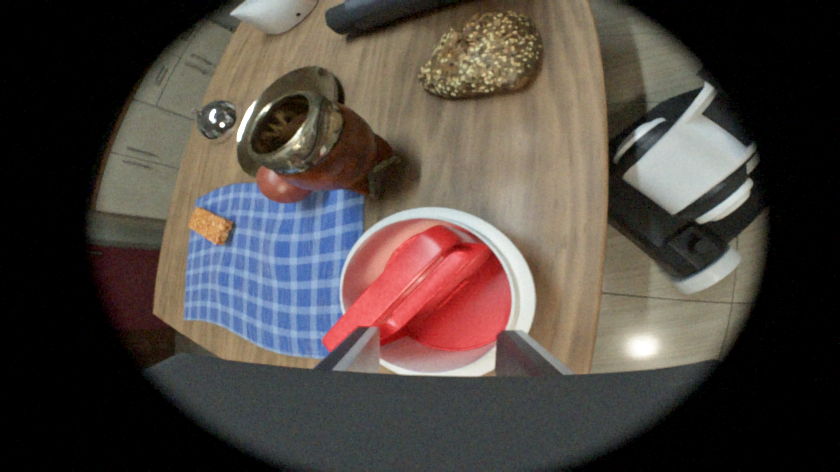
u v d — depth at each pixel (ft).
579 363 0.603
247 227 1.229
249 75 1.540
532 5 0.812
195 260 1.403
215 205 1.396
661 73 2.941
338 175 0.694
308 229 1.049
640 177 1.346
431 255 0.446
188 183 1.617
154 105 4.778
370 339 0.285
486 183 0.780
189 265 1.427
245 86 1.529
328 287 0.956
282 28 1.437
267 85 1.409
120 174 4.438
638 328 2.681
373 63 1.073
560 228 0.677
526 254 0.701
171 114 5.105
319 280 0.981
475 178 0.797
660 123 1.284
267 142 0.716
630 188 2.420
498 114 0.801
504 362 0.284
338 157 0.657
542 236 0.692
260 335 1.073
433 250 0.446
